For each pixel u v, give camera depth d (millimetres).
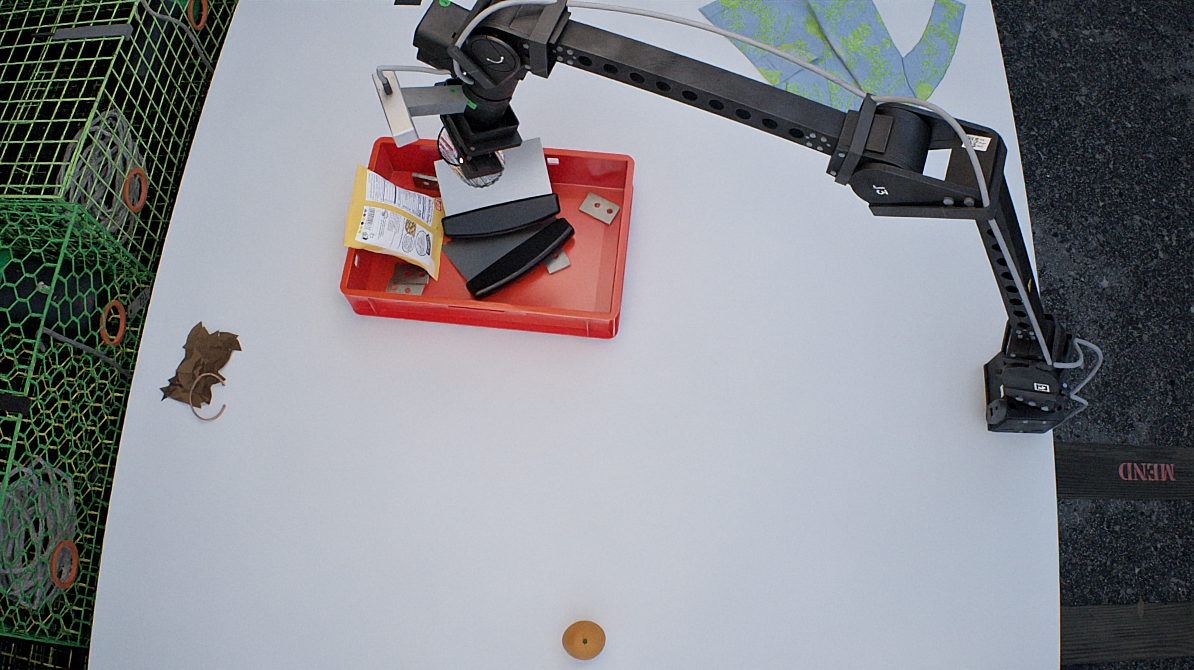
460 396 1232
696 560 1156
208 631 1116
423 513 1176
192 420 1217
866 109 846
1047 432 1212
